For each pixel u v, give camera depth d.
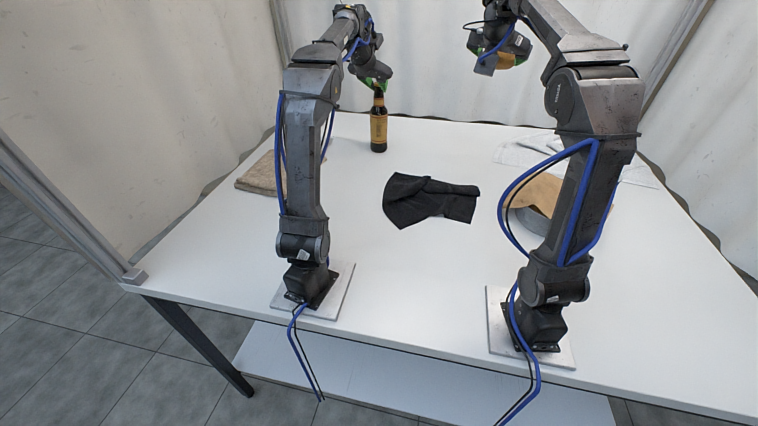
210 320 1.436
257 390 1.205
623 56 0.351
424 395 0.986
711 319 0.560
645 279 0.628
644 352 0.515
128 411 1.153
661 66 0.933
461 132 1.142
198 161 0.853
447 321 0.561
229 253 0.692
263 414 1.142
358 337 0.557
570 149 0.337
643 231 0.735
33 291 1.568
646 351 0.516
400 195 0.811
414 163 0.978
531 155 1.006
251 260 0.676
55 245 1.814
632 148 0.333
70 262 1.713
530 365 0.478
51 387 1.219
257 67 1.040
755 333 0.539
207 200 0.841
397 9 1.027
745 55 0.722
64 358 1.306
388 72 0.795
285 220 0.504
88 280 1.618
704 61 0.813
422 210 0.794
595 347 0.522
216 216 0.790
